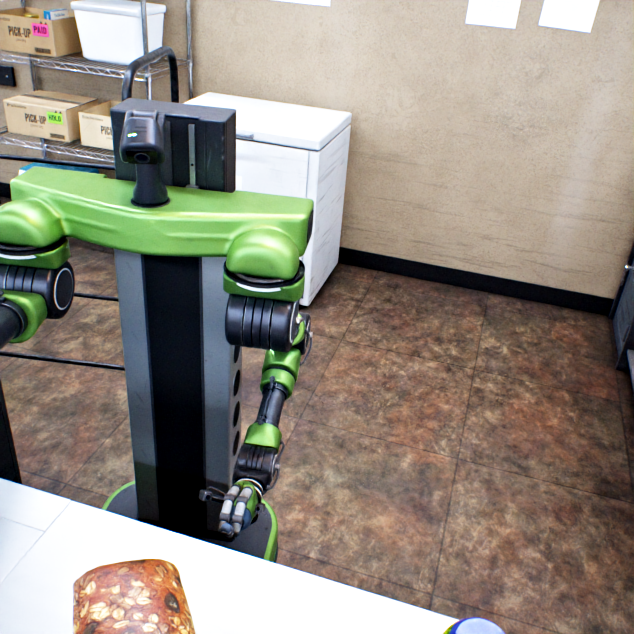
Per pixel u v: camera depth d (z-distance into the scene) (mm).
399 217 3563
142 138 1050
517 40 3002
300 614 896
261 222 1177
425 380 2865
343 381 2819
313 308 3333
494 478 2376
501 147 3239
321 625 884
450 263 3599
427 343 3123
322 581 943
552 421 2680
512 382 2896
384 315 3321
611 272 3362
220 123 1208
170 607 761
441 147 3325
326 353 2993
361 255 3731
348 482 2311
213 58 3460
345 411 2646
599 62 2946
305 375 2838
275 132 2913
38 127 3504
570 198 3254
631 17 2832
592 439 2599
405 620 899
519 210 3355
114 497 1836
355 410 2656
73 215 1200
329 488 2280
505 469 2420
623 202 3189
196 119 1309
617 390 2897
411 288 3590
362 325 3224
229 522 1241
